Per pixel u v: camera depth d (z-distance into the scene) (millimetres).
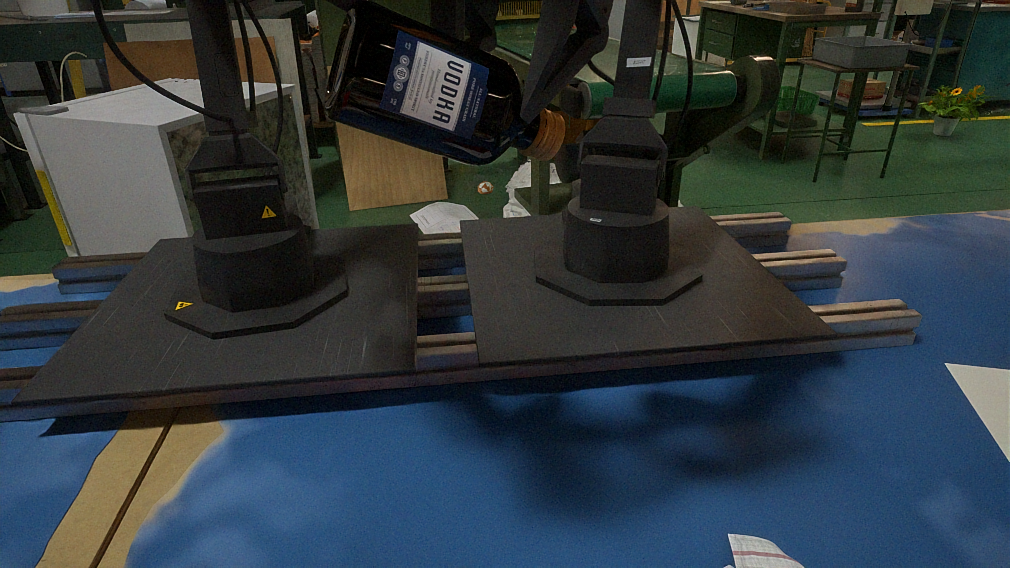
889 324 695
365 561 476
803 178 3514
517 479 546
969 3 4644
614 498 525
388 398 650
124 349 659
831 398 634
